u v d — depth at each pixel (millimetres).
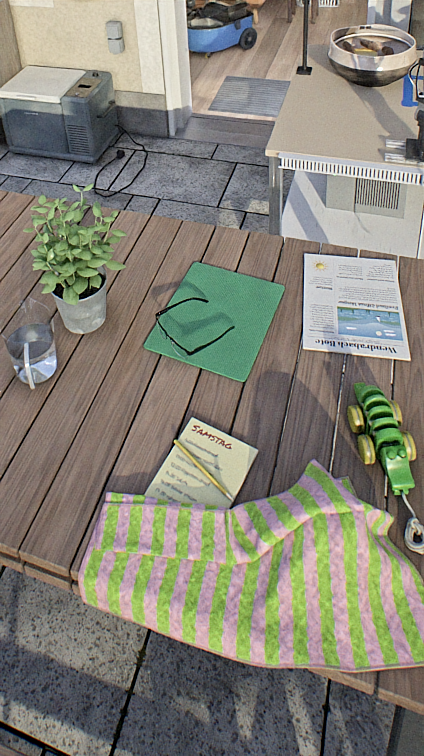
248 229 2986
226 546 1105
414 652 965
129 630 1649
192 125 3857
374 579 1026
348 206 2667
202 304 1608
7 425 1361
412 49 2459
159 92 3644
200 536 1116
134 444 1299
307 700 1500
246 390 1387
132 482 1231
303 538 1053
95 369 1468
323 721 1480
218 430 1302
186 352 1445
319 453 1251
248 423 1319
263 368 1433
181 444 1282
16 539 1158
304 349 1469
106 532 1144
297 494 1146
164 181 3380
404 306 1555
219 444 1276
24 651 1629
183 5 3623
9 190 3424
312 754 1420
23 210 2028
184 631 1030
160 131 3755
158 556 1110
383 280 1627
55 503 1209
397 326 1496
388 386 1367
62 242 1427
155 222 1915
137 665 1583
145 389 1416
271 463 1242
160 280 1700
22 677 1583
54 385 1449
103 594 1080
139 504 1173
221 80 4363
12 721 1511
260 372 1424
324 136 2255
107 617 1678
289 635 996
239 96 4130
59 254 1466
